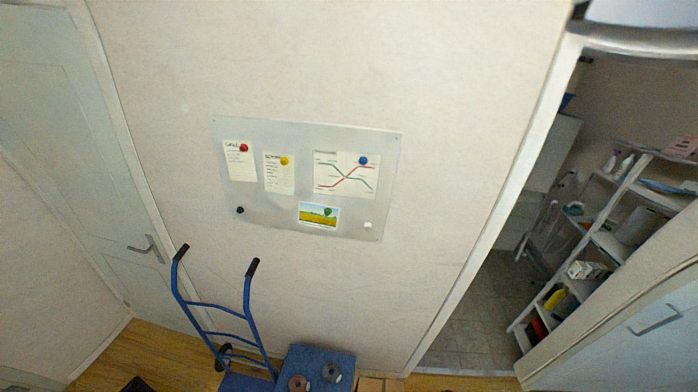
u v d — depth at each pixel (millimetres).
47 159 844
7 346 966
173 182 830
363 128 636
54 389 1131
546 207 2659
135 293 1373
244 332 1414
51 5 532
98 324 1343
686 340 911
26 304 997
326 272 981
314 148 682
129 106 684
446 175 690
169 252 1049
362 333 1223
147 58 597
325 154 688
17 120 753
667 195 895
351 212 787
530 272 2447
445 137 631
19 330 989
